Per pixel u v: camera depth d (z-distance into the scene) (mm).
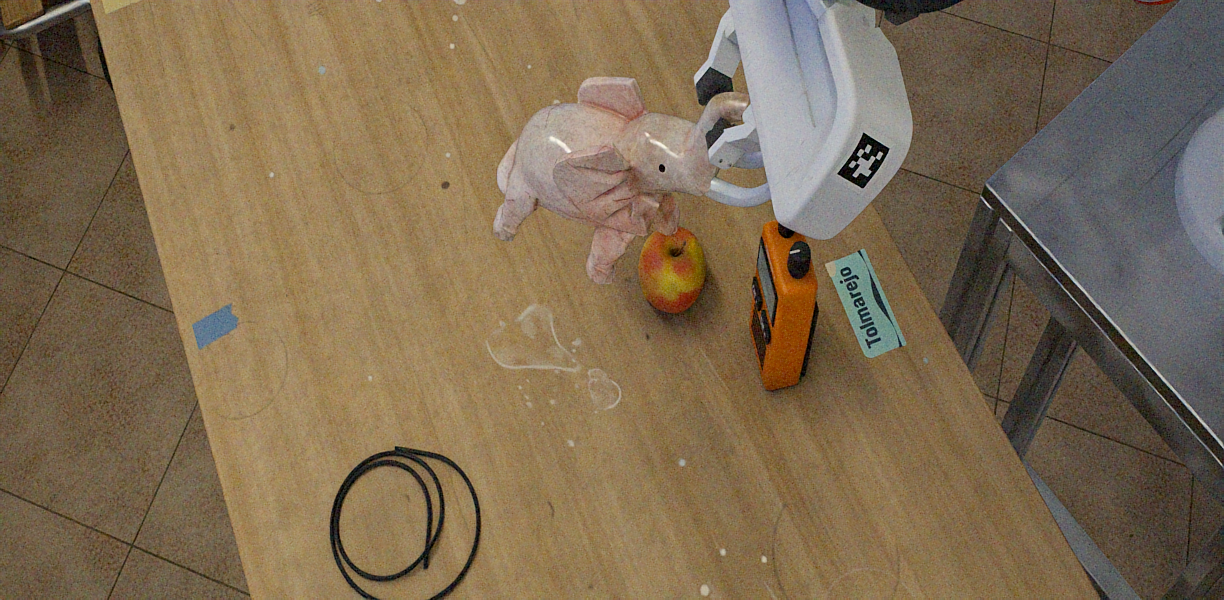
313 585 979
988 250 1140
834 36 638
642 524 999
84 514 2008
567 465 1022
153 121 1174
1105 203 1093
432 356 1066
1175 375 1020
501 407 1045
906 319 1080
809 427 1036
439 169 1150
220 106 1181
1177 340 1034
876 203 2263
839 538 994
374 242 1116
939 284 2189
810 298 952
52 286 2191
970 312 1207
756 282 1011
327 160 1155
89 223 2248
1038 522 1000
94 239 2233
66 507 2014
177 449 2057
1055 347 1661
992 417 1040
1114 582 1807
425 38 1217
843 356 1065
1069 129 1127
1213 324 1040
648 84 1193
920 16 2452
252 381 1056
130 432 2070
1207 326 1040
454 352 1067
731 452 1026
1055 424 2072
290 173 1148
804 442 1030
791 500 1008
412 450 1024
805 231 666
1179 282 1058
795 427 1036
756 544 992
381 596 975
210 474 2037
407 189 1141
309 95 1187
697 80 757
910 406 1044
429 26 1224
